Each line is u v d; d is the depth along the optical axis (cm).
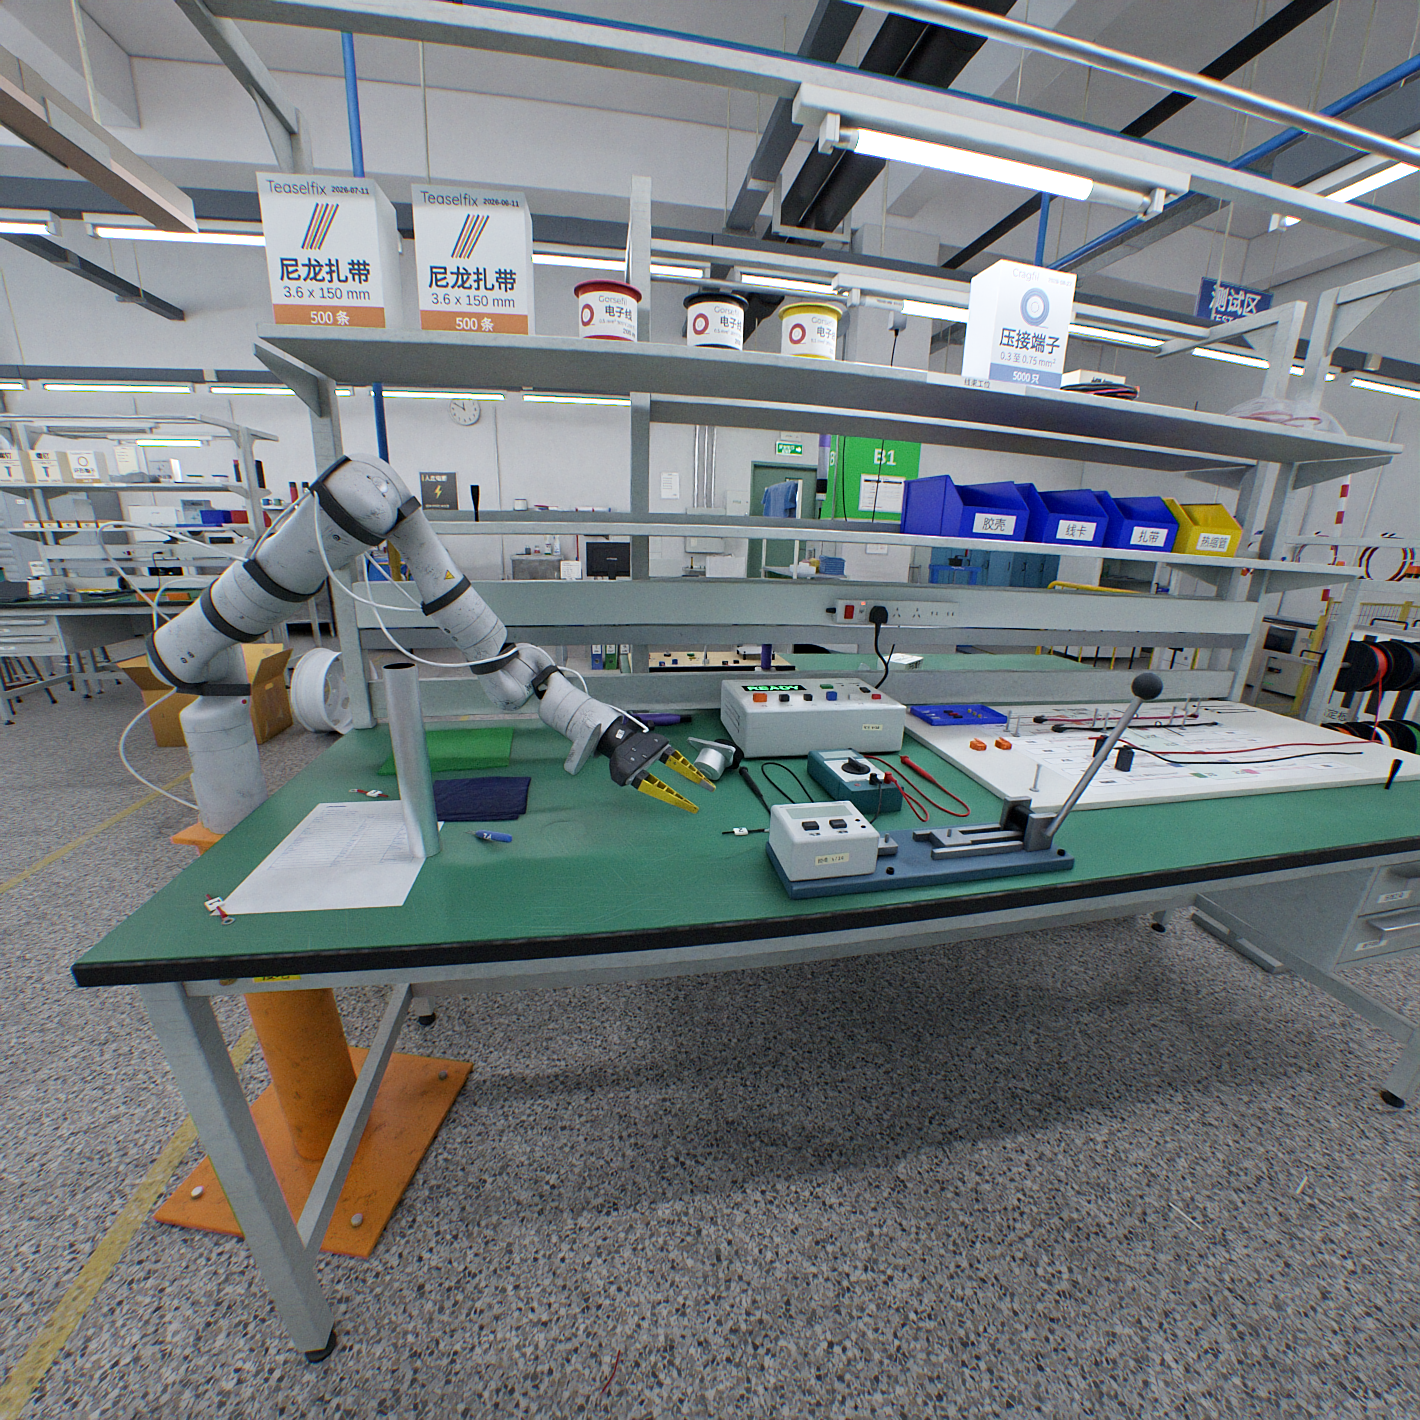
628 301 91.6
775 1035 151.3
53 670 471.1
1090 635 152.8
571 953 64.1
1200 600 155.4
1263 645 556.8
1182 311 607.1
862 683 133.6
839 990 167.7
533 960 67.9
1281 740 132.7
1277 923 116.0
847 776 97.4
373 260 81.5
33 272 545.5
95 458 351.5
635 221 112.7
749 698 118.4
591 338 92.1
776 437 747.4
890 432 151.6
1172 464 168.6
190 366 599.9
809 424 146.5
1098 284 562.1
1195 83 75.7
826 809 77.8
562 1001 159.7
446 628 80.2
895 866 75.7
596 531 98.6
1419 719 173.6
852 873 72.8
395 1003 128.6
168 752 316.6
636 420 124.9
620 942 64.9
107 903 186.4
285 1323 78.9
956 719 134.5
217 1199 102.7
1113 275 543.4
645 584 126.2
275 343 83.2
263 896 66.5
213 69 376.0
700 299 93.7
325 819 85.2
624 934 64.7
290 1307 78.0
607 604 125.9
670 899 70.6
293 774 295.5
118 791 267.1
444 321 86.0
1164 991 166.7
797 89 82.3
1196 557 123.0
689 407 131.0
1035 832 78.9
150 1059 131.5
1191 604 155.1
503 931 63.4
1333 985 141.6
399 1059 136.4
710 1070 140.2
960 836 80.3
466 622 80.1
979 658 233.1
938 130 85.8
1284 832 90.3
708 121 442.1
